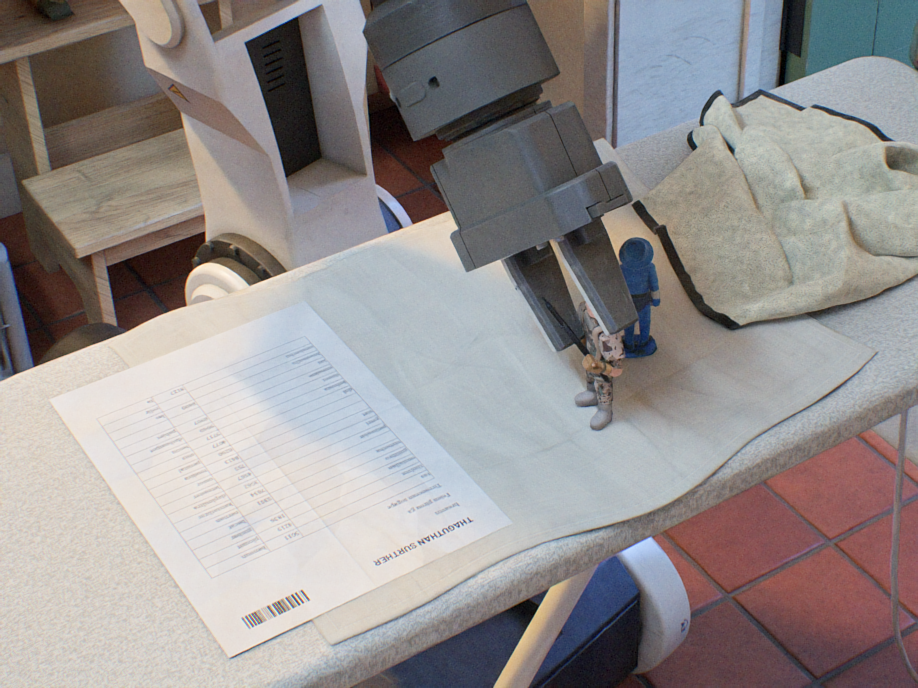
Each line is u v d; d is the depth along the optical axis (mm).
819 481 2258
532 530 966
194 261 1555
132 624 916
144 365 1080
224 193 1503
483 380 1067
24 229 2713
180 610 923
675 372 1072
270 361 1082
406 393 1058
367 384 1064
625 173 1242
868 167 1197
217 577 940
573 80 2673
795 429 1033
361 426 1034
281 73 1484
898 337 1097
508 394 1057
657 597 1892
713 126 1229
